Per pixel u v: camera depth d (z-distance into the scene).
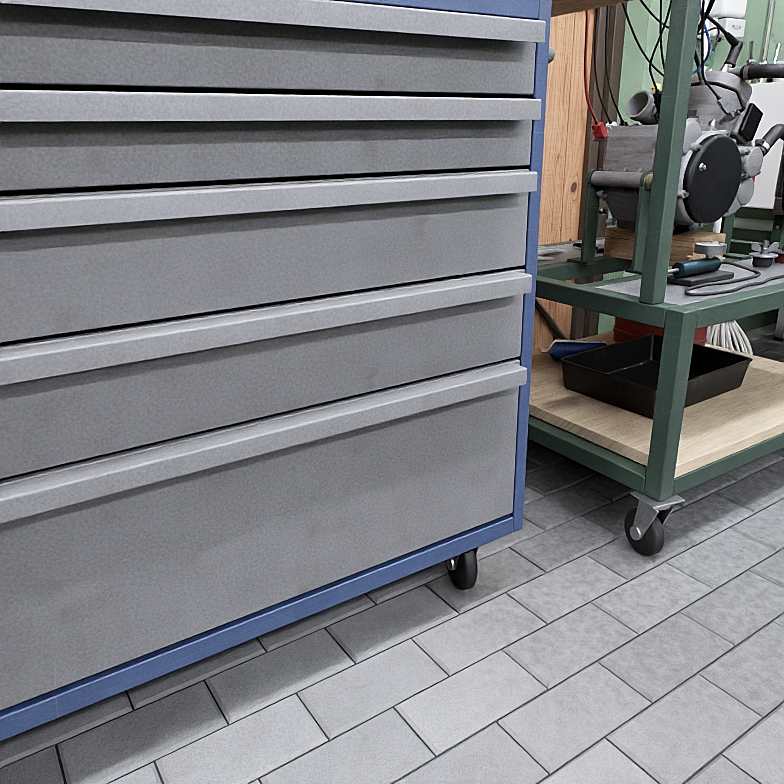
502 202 0.903
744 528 1.352
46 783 0.840
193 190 0.663
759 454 1.343
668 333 1.109
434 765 0.854
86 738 0.903
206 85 0.664
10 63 0.575
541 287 1.330
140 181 0.656
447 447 0.976
